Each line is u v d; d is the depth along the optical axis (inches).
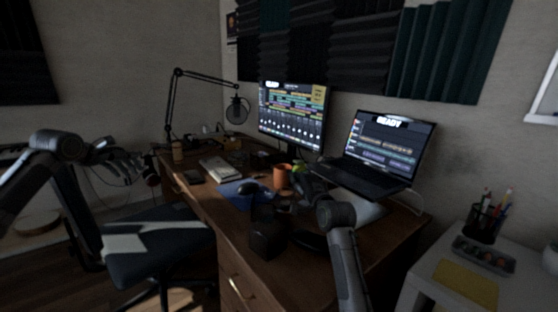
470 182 30.33
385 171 33.97
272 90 50.06
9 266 57.13
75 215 28.24
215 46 76.22
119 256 37.86
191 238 42.69
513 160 26.71
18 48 50.24
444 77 29.75
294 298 20.30
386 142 34.14
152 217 48.14
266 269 23.16
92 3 55.52
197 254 63.70
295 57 48.76
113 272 35.28
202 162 47.77
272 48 55.19
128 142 69.36
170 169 45.27
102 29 58.04
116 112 65.20
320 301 20.14
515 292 20.78
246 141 65.45
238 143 58.30
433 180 33.79
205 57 75.36
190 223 46.84
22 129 54.88
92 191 67.58
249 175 44.16
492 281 21.05
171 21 66.52
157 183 55.63
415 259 38.20
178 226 45.77
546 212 25.42
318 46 43.83
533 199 26.03
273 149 60.03
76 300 49.70
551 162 24.45
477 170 29.51
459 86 28.68
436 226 34.66
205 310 48.94
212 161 47.29
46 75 53.31
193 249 41.71
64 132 21.11
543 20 23.09
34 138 20.52
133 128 69.02
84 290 51.99
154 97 69.89
